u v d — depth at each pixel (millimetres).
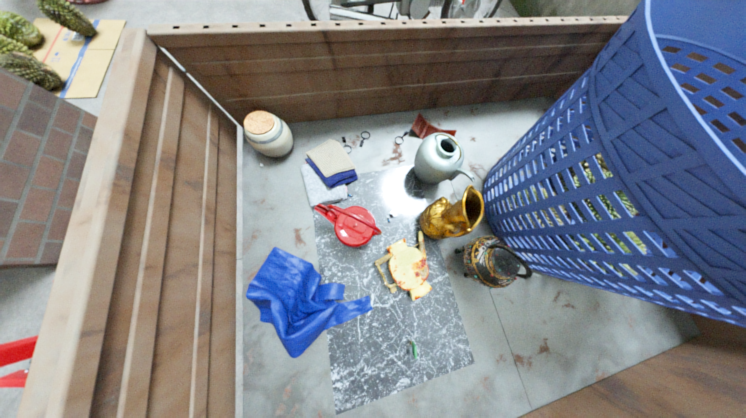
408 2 1371
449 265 586
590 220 324
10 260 790
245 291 505
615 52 278
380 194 632
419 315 529
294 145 659
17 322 847
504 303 567
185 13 1554
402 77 606
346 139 690
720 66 494
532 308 572
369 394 462
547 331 555
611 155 269
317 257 551
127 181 297
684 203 212
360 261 558
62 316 223
